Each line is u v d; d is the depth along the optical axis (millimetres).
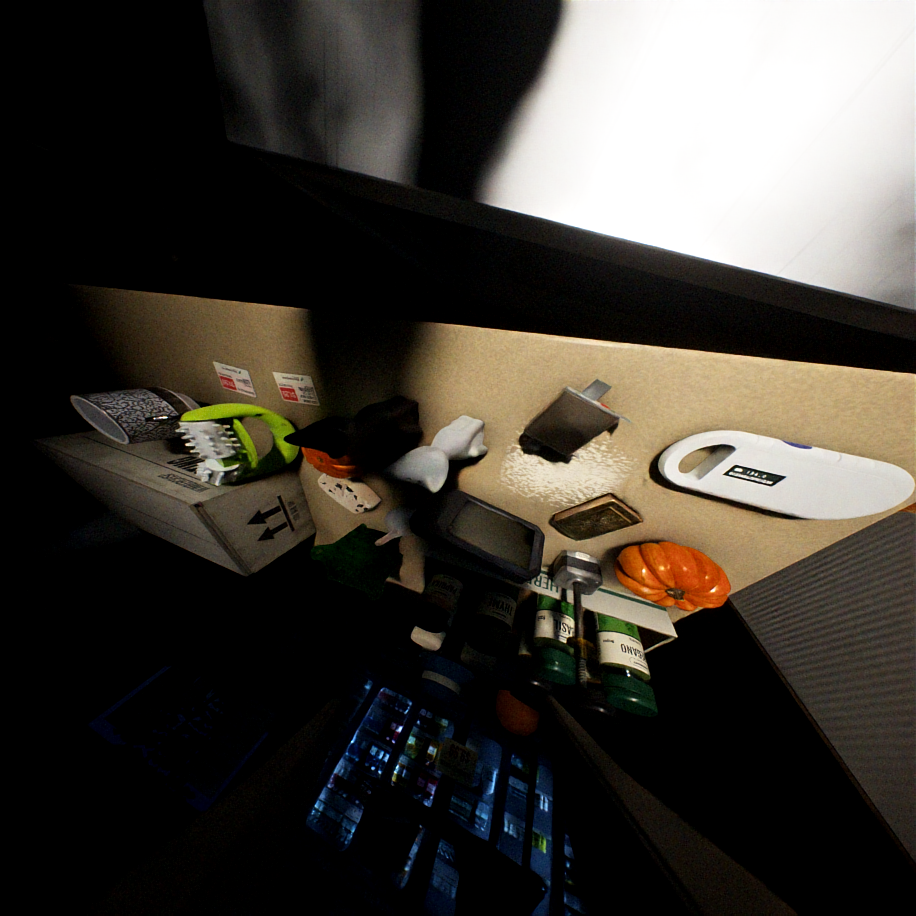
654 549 210
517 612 391
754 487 165
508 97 157
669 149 149
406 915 2441
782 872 1468
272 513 359
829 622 281
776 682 1389
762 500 169
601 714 254
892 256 146
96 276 1256
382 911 2445
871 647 246
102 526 417
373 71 169
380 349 211
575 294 550
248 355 264
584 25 136
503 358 184
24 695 836
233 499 297
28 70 568
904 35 113
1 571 343
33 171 716
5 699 802
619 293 495
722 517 200
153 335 294
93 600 903
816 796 1766
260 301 1036
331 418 157
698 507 202
